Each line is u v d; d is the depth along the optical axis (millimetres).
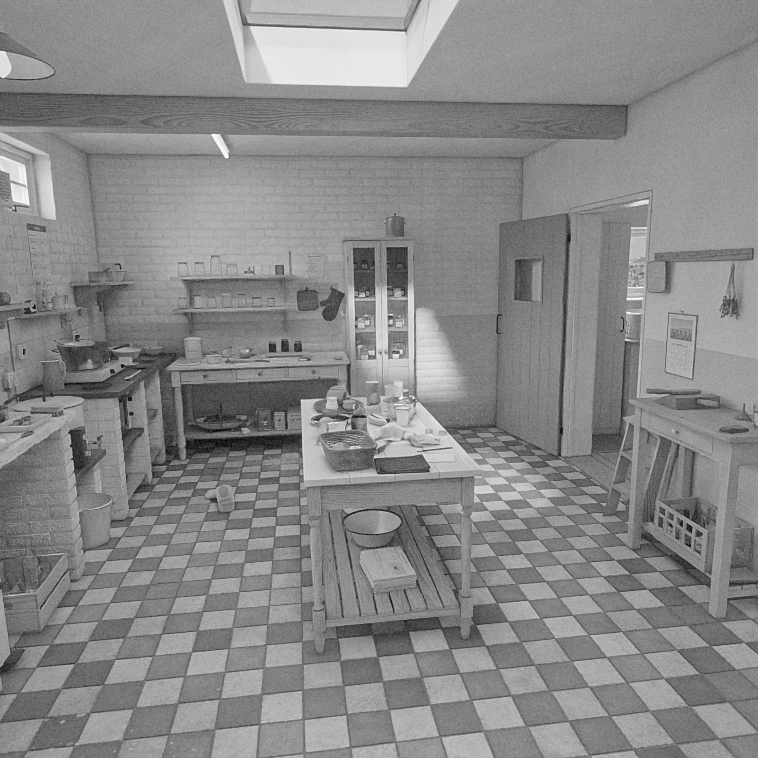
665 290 3568
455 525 3764
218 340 5579
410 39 3270
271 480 4630
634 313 5514
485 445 5450
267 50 3291
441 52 2876
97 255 5312
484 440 5607
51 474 3032
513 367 5640
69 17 2416
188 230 5379
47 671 2442
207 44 2727
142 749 2034
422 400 5952
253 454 5296
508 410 5786
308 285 5583
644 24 2582
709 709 2174
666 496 3521
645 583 3042
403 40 3377
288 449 5427
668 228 3516
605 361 5578
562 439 5066
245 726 2133
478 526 3745
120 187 5239
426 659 2477
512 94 3594
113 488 3880
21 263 3845
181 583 3116
